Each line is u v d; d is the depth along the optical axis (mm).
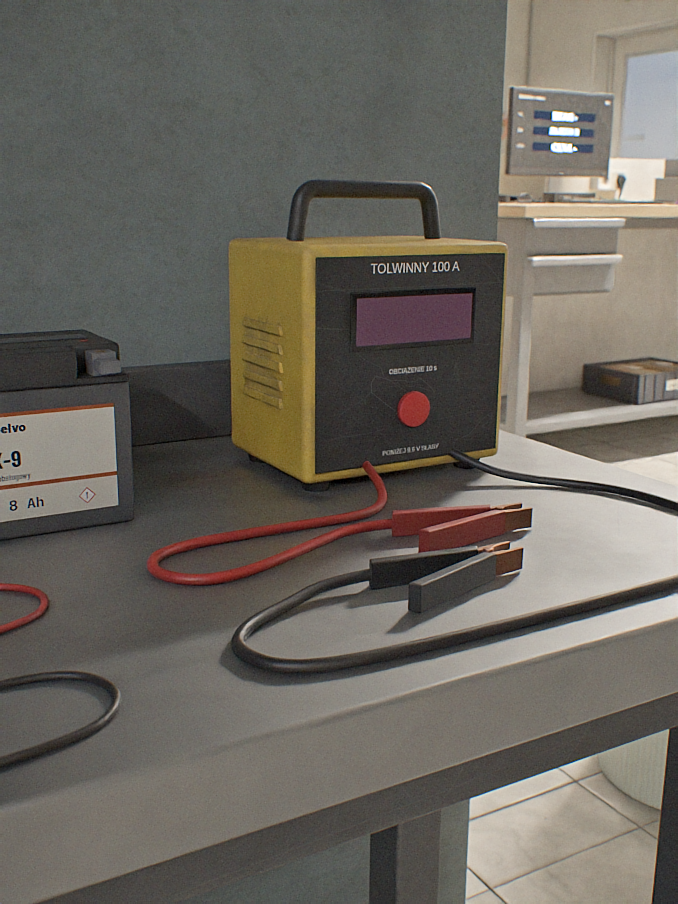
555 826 1587
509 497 650
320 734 373
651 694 466
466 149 904
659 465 3749
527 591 494
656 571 523
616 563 534
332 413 636
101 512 582
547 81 7020
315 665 405
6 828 318
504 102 7146
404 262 638
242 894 963
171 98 761
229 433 808
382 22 835
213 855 408
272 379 659
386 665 415
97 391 565
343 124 838
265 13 783
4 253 725
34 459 556
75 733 354
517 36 7078
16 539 561
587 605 468
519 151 3637
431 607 472
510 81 7132
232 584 500
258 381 677
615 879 1464
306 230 842
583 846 1538
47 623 452
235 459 736
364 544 559
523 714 426
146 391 765
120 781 336
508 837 1558
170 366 773
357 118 843
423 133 878
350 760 384
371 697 388
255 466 718
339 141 839
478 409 695
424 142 881
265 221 822
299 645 433
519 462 736
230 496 646
